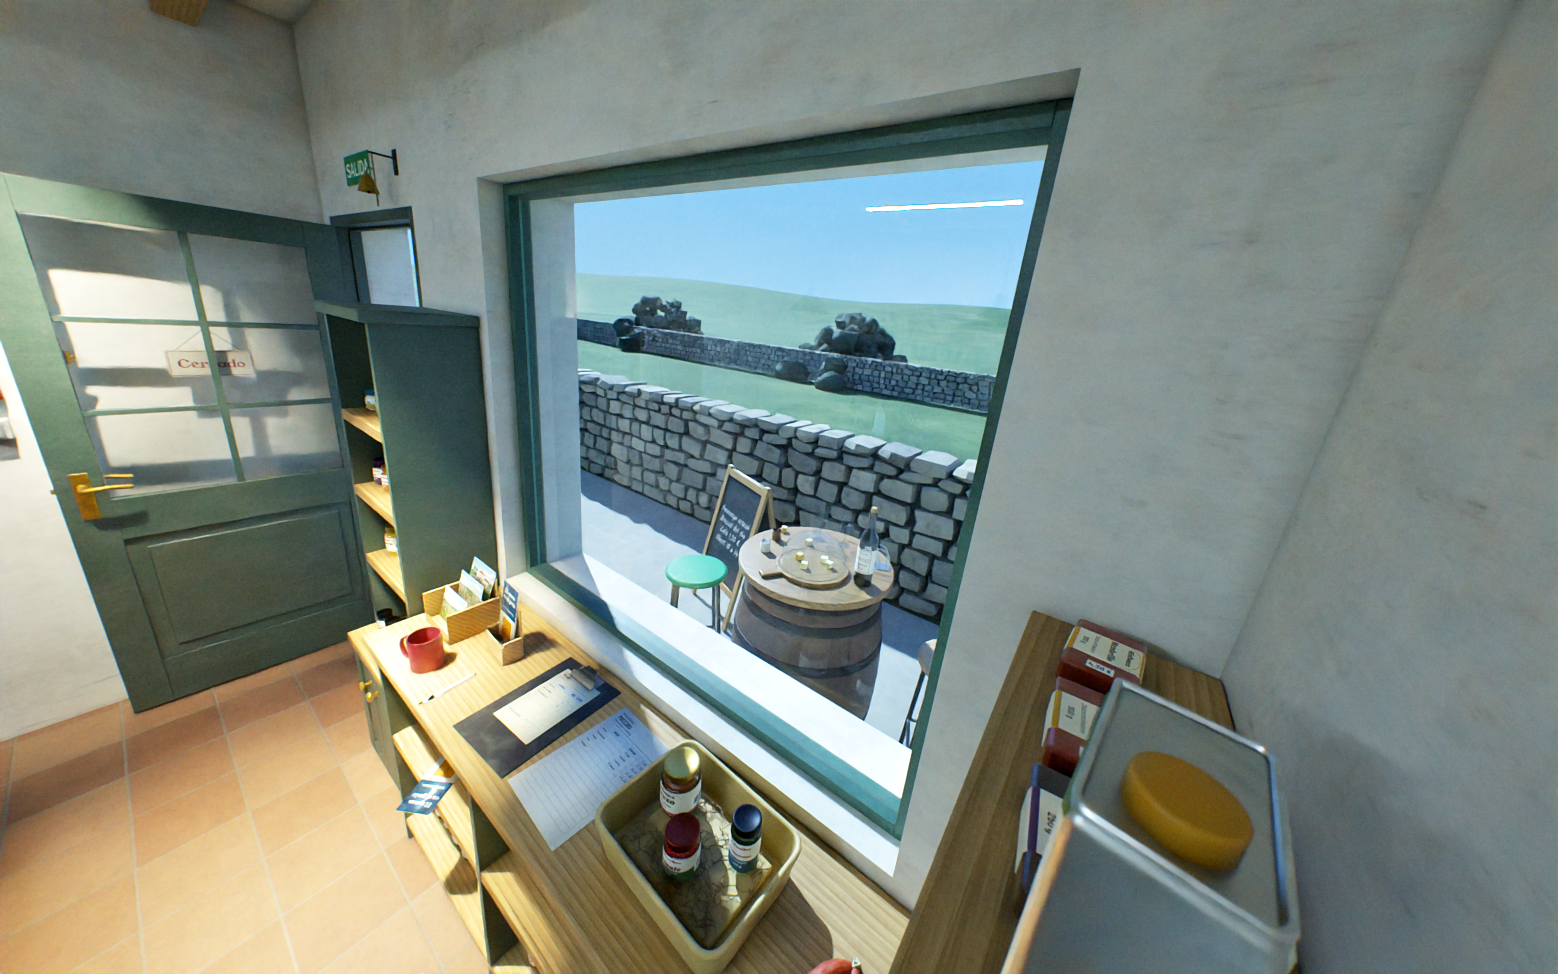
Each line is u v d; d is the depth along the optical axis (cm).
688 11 83.3
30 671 189.8
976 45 59.2
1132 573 59.2
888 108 68.2
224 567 214.8
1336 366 46.4
